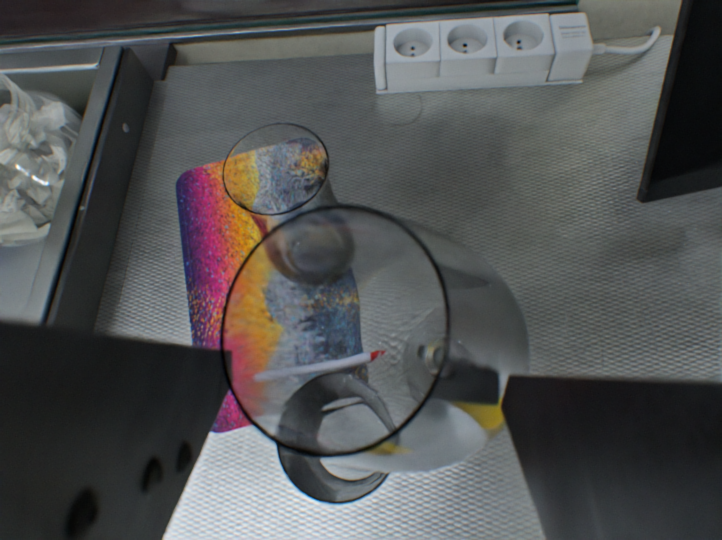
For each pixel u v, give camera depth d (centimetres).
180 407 9.1
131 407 7.1
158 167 50.9
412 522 35.8
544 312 40.7
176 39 57.4
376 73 49.0
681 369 37.8
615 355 38.8
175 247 47.0
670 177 38.1
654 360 38.3
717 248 41.2
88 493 5.9
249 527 36.8
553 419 9.4
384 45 48.7
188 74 55.6
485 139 48.0
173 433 8.9
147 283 45.8
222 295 44.3
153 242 47.5
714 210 42.6
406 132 49.3
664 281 40.6
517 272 42.3
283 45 58.5
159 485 8.0
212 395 11.2
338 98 51.9
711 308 39.4
